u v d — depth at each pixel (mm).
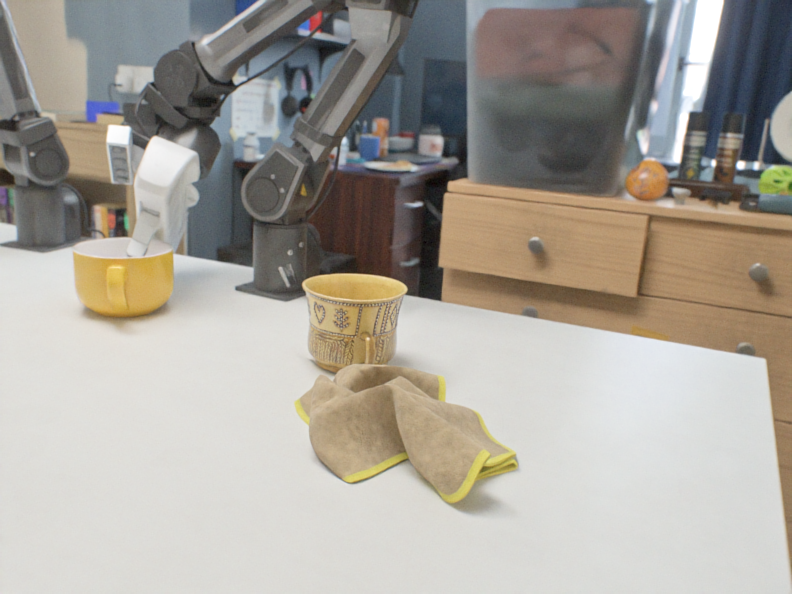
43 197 1023
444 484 457
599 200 1391
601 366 717
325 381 569
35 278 897
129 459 486
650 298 1407
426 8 3839
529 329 820
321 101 811
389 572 388
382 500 456
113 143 825
